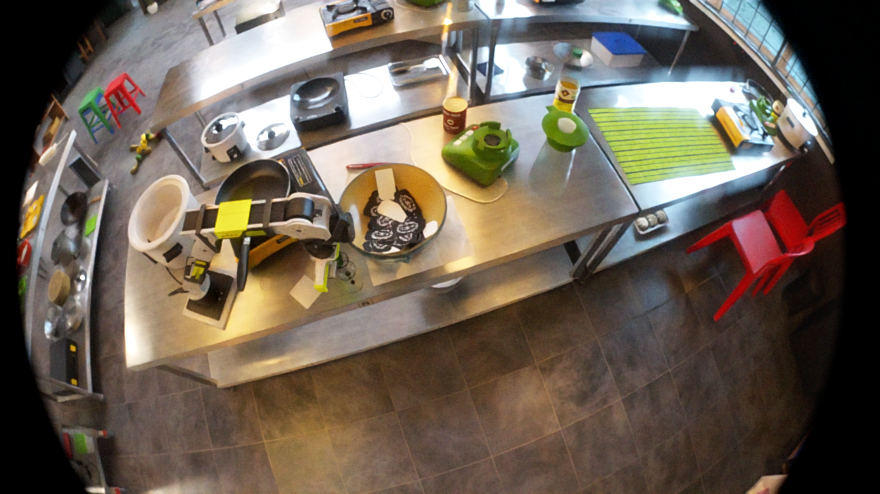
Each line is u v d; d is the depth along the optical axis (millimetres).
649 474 1430
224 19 3419
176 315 1023
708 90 1461
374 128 2367
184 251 1006
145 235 994
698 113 1364
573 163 1220
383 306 1657
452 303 1655
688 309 1790
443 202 1062
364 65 2680
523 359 1735
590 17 1726
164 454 1495
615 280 1884
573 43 2501
